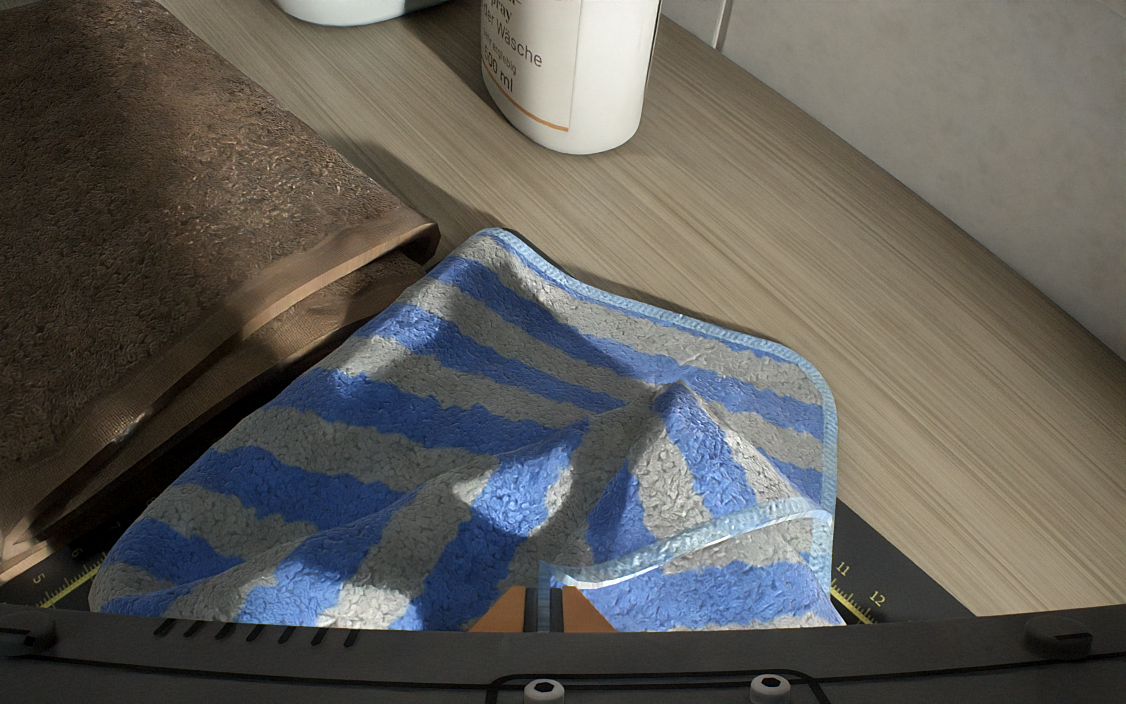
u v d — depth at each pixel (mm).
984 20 219
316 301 185
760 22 287
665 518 145
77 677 58
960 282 242
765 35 288
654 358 207
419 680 62
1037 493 198
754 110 284
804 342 222
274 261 184
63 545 166
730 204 253
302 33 294
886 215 257
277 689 59
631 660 66
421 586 138
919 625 71
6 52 222
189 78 227
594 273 231
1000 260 250
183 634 67
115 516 172
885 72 256
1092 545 190
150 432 161
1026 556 187
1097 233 221
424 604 137
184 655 64
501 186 250
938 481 199
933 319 232
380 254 200
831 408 207
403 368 175
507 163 256
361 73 280
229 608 128
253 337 175
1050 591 182
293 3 282
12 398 155
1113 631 67
